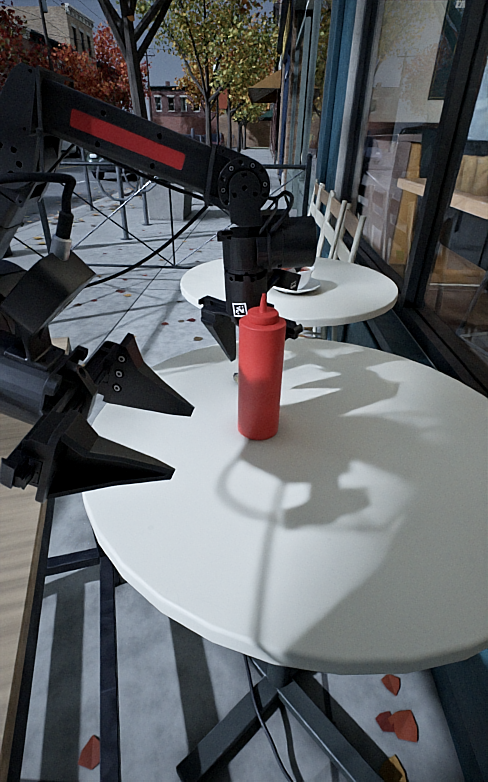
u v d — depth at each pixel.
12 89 0.403
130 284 3.502
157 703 0.908
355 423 0.579
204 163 0.458
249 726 0.854
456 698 0.814
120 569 0.390
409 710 0.900
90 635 1.030
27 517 0.417
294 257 0.511
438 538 0.413
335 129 2.637
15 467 0.231
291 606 0.351
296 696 0.888
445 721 0.886
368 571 0.380
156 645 1.012
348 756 0.803
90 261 4.136
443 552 0.399
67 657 0.986
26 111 0.413
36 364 0.279
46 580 1.157
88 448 0.255
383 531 0.419
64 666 0.969
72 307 3.013
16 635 0.318
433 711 0.902
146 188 6.052
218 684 0.941
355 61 2.256
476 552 0.399
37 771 0.808
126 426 0.567
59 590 1.131
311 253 0.508
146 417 0.585
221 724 0.845
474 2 0.989
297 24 7.950
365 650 0.321
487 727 0.707
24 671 0.319
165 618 1.069
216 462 0.506
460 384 0.675
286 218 0.493
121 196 4.797
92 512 0.436
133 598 1.114
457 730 0.840
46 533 0.440
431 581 0.372
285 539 0.409
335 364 0.731
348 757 0.801
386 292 1.081
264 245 0.500
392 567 0.384
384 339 1.267
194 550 0.397
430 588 0.366
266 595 0.359
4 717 0.273
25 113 0.414
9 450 0.506
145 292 3.325
